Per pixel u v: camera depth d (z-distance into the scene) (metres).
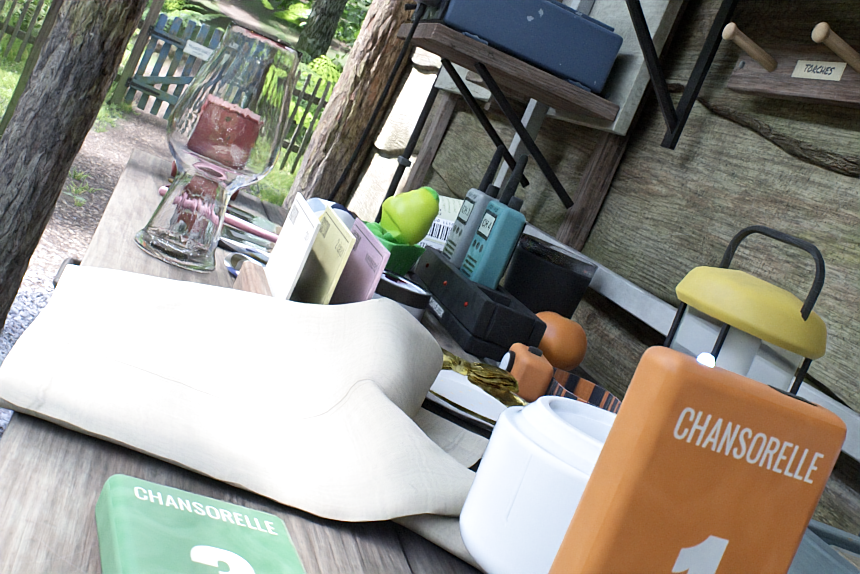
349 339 0.630
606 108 1.291
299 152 11.054
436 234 1.300
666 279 1.121
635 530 0.288
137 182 1.132
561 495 0.390
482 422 0.712
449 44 1.245
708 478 0.294
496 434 0.426
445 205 1.322
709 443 0.292
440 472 0.486
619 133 1.294
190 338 0.606
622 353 1.161
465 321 1.002
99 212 5.312
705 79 1.220
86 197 5.535
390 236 1.111
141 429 0.458
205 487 0.445
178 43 10.695
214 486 0.450
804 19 1.084
